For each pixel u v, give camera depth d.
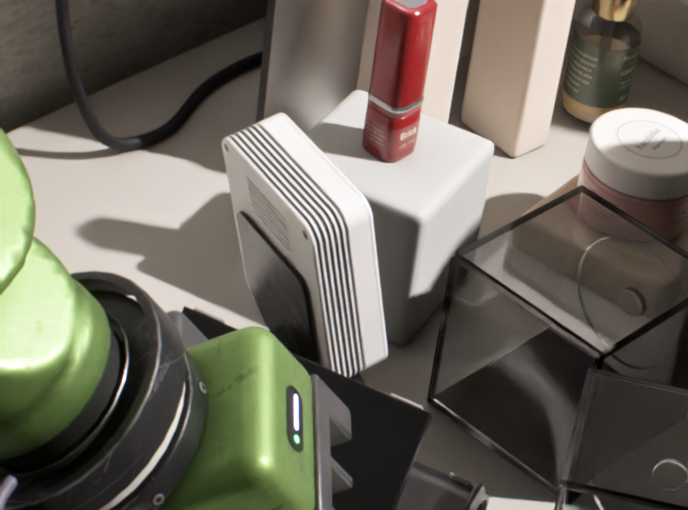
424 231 0.770
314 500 0.480
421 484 0.709
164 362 0.454
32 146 0.875
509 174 0.922
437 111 0.862
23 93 0.900
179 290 0.811
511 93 0.914
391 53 0.759
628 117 0.866
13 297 0.434
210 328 0.672
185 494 0.465
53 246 0.820
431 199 0.774
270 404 0.474
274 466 0.464
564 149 0.947
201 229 0.847
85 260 0.816
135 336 0.466
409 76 0.765
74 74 0.839
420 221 0.765
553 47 0.903
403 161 0.791
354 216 0.682
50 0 0.883
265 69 0.853
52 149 0.876
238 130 0.913
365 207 0.683
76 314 0.444
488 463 0.759
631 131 0.856
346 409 0.521
